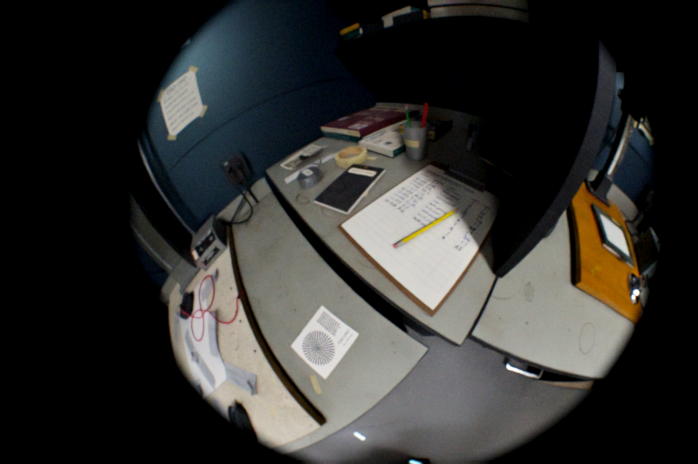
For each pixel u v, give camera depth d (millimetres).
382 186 377
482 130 587
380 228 286
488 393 413
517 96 402
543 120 185
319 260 360
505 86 409
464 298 192
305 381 158
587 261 150
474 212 294
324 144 626
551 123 136
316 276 330
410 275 222
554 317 131
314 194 380
